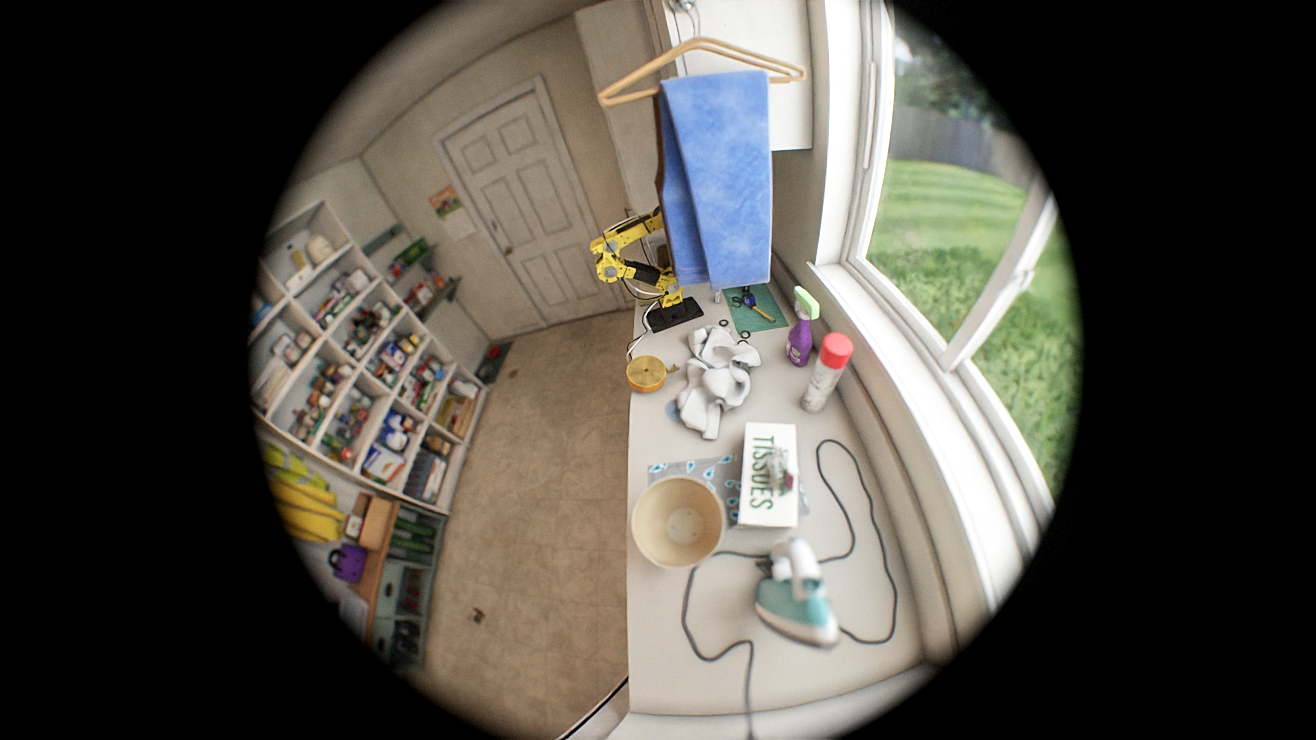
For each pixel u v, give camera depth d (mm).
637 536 451
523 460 1739
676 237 633
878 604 321
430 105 1074
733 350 764
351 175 1095
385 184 1383
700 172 479
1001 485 223
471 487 1645
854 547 414
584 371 2213
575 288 2472
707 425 669
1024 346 1227
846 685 232
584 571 1186
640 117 1018
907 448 404
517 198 1763
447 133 1256
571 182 1710
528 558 1261
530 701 673
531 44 960
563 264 2267
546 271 2297
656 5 379
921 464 361
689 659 343
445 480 1618
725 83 348
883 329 504
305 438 725
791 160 649
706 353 826
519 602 1079
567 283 2413
